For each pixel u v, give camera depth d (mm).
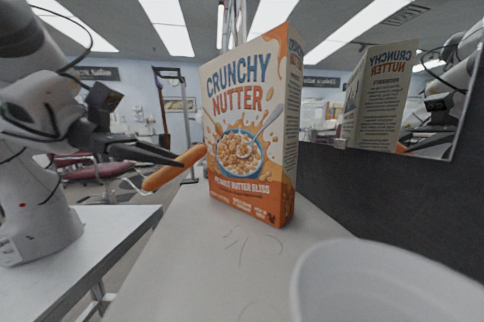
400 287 73
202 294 155
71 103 229
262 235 237
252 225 262
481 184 116
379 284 77
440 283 64
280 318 134
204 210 314
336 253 81
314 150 316
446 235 138
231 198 320
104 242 456
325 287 79
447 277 63
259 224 264
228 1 1548
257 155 249
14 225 383
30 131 188
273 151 226
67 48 3363
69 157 1400
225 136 294
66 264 383
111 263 428
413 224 162
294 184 273
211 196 373
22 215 383
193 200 360
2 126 192
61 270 366
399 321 73
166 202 2115
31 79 177
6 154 334
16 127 192
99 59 3851
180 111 4489
